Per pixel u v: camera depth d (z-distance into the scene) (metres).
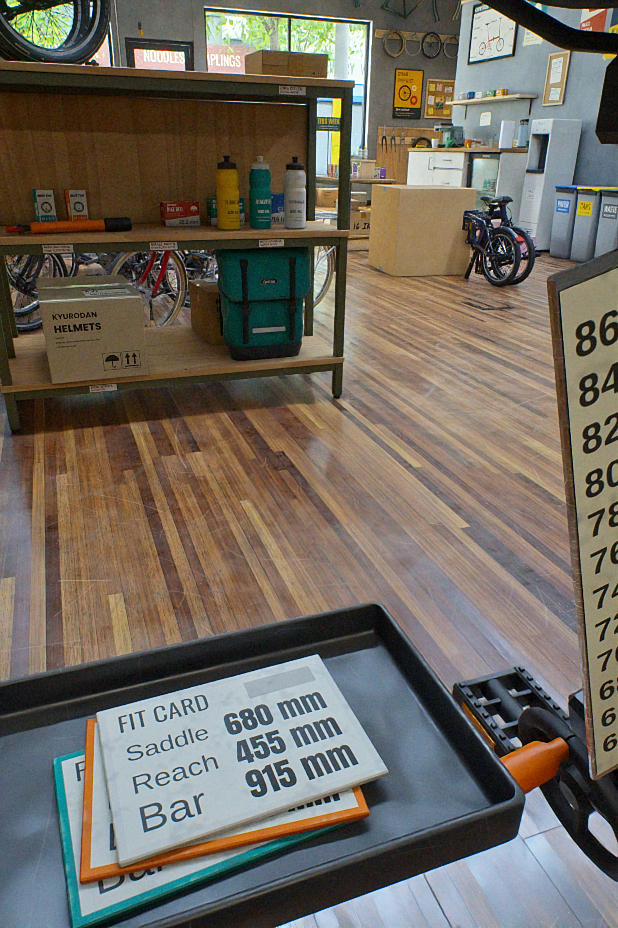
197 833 0.241
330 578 1.450
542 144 6.208
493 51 7.129
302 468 1.951
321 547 1.563
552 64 6.344
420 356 3.052
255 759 0.271
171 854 0.237
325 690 0.306
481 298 4.311
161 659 0.318
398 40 10.946
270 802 0.253
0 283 2.251
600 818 0.934
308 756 0.272
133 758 0.270
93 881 0.230
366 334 3.406
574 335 0.224
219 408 2.394
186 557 1.515
